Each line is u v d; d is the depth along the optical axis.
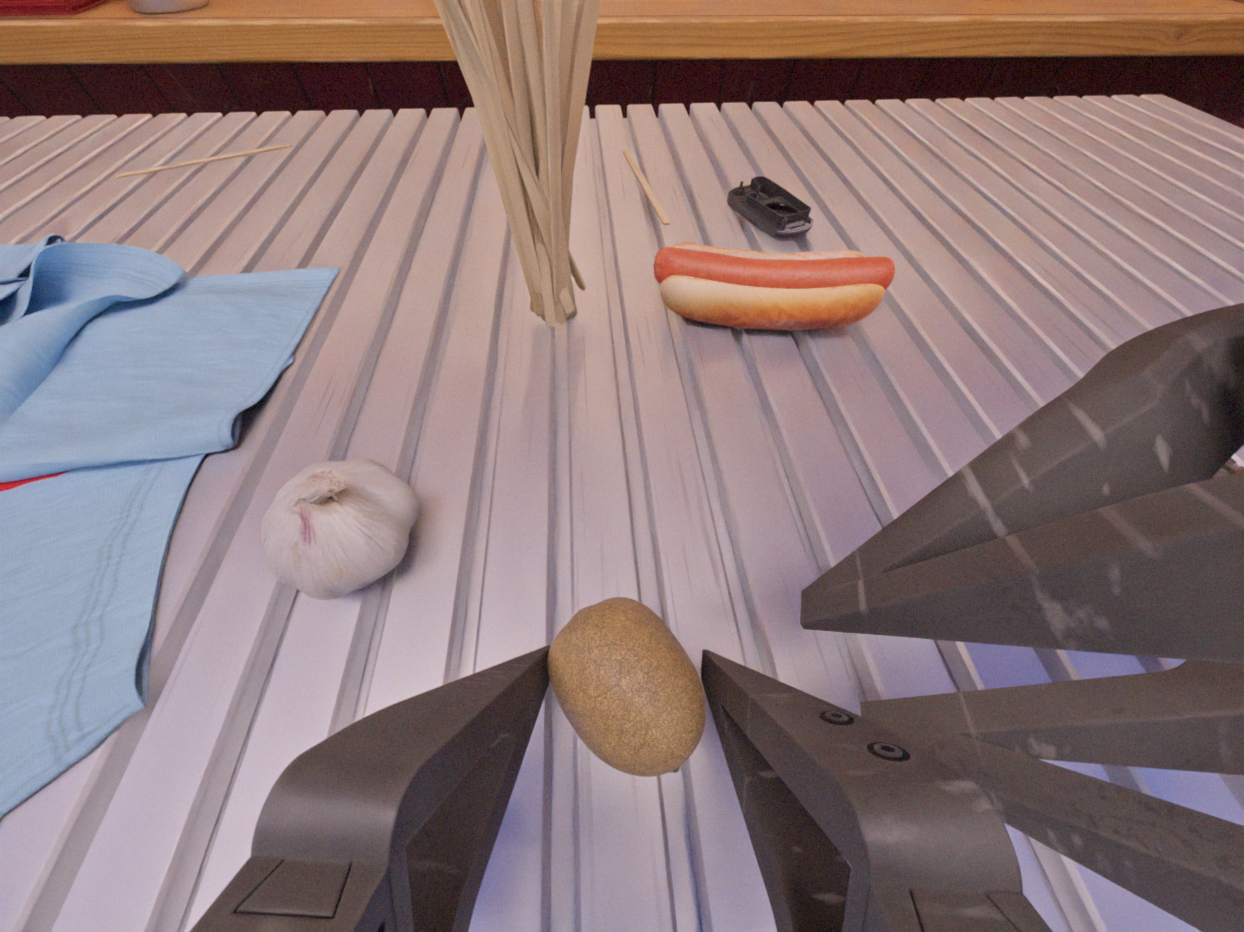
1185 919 0.065
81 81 0.647
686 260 0.232
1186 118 0.459
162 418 0.196
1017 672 0.150
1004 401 0.223
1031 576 0.053
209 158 0.383
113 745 0.138
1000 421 0.215
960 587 0.060
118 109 0.676
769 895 0.084
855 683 0.159
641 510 0.199
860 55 0.582
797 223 0.310
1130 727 0.078
